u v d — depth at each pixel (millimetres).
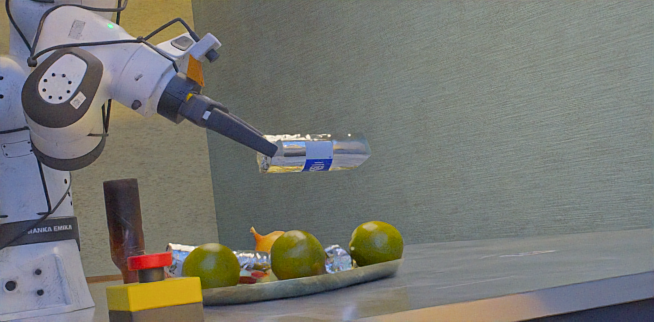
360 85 3534
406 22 3279
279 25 3980
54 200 1818
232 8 4308
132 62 1557
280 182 4076
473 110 3033
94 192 4415
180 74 1577
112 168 4453
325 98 3735
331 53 3676
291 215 4022
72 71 1531
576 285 1209
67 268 1804
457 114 3098
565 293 1202
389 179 3431
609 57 2569
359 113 3553
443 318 1136
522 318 1176
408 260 2167
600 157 2622
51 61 1531
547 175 2791
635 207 2537
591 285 1217
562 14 2695
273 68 4049
